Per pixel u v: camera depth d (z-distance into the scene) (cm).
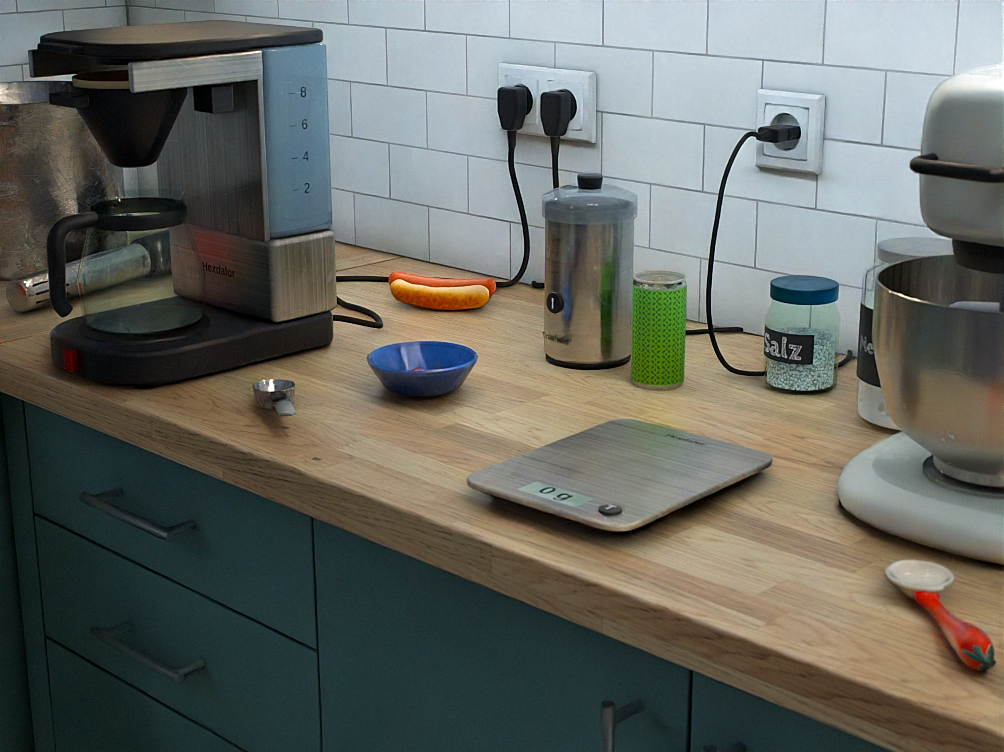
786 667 109.1
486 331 186.6
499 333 185.7
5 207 207.7
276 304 173.6
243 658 161.5
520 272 204.5
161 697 174.4
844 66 168.8
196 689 169.0
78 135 209.0
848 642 110.4
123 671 179.0
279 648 156.7
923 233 166.4
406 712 144.7
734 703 117.2
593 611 120.9
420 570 139.1
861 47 167.0
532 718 132.9
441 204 215.8
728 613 114.8
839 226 173.3
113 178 215.8
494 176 207.8
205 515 160.9
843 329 175.6
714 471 137.0
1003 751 98.6
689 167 185.6
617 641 124.2
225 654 163.7
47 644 190.4
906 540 127.3
